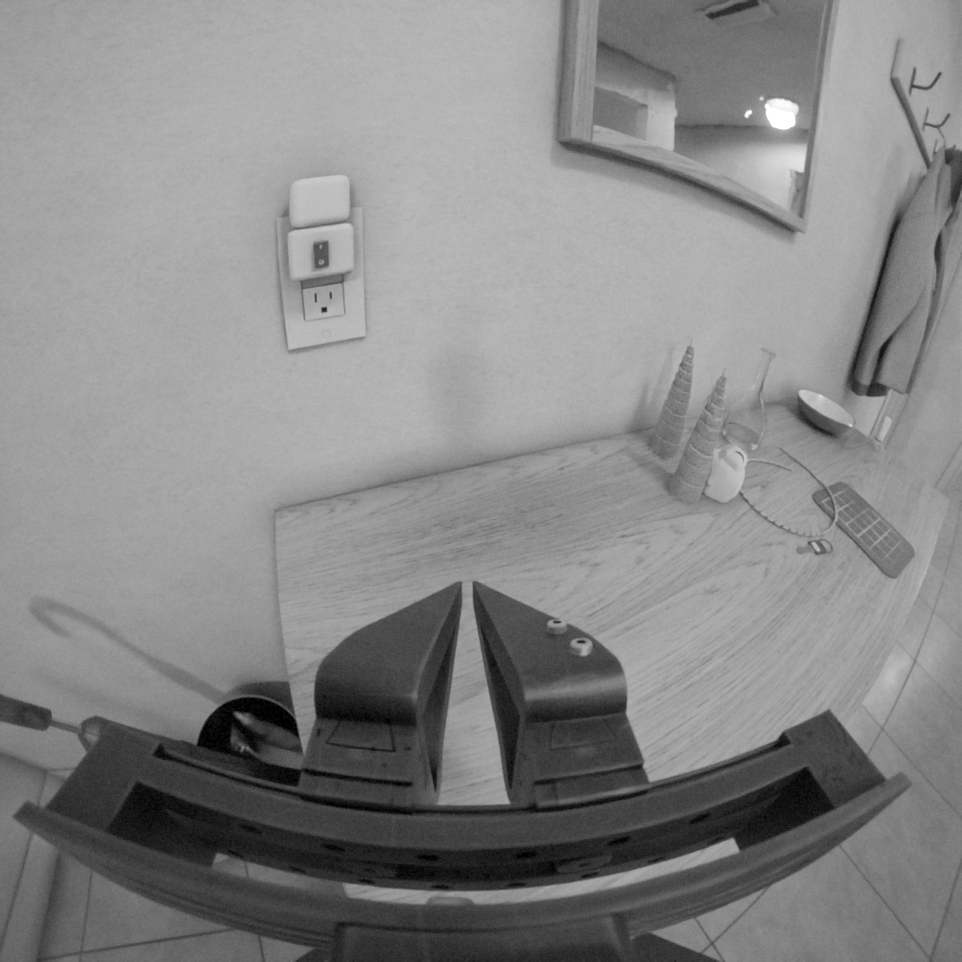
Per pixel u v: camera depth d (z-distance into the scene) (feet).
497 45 0.681
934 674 2.605
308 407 1.126
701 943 1.236
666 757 0.662
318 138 0.700
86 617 1.046
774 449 1.765
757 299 1.690
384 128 0.752
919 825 1.415
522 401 1.455
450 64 0.687
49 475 0.750
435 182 0.901
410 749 0.181
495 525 1.261
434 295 1.103
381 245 0.952
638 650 0.905
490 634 0.326
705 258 1.410
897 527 1.266
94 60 0.314
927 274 1.774
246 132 0.605
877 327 2.369
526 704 0.202
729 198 1.268
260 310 0.903
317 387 1.106
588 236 1.173
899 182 1.700
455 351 1.236
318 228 0.773
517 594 1.049
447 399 1.323
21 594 0.826
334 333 1.024
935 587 3.747
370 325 1.074
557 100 0.844
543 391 1.468
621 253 1.257
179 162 0.565
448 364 1.252
